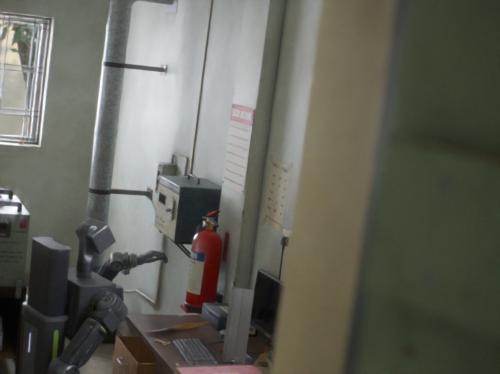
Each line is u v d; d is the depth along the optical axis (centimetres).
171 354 355.5
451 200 46.1
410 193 48.4
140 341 498.1
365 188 67.2
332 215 71.7
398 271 48.9
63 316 341.6
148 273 575.0
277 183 403.6
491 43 46.3
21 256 484.5
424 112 50.0
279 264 396.5
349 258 68.7
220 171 469.2
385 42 65.8
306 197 76.1
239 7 459.8
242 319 353.4
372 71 67.3
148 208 583.5
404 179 48.7
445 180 46.3
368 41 68.1
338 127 71.7
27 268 697.2
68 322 347.6
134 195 615.8
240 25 456.8
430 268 47.1
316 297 73.2
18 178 682.5
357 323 59.9
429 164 47.3
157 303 554.0
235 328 353.8
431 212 47.2
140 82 620.8
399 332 51.2
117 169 662.4
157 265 558.5
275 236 402.2
